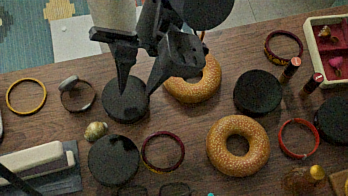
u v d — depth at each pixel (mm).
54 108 696
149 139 672
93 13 1120
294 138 688
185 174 660
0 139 673
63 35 1573
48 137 677
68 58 1536
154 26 491
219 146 645
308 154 663
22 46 1564
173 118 695
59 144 589
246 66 736
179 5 431
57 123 686
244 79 694
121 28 1168
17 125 683
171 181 655
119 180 620
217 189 652
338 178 649
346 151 682
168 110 700
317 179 566
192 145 678
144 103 672
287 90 720
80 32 1580
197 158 670
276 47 752
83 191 645
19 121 686
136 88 682
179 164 654
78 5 1640
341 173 652
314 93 720
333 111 676
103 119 691
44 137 676
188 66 453
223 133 654
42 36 1583
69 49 1551
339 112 676
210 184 655
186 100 686
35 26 1599
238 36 759
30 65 1535
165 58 456
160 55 468
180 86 682
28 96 703
